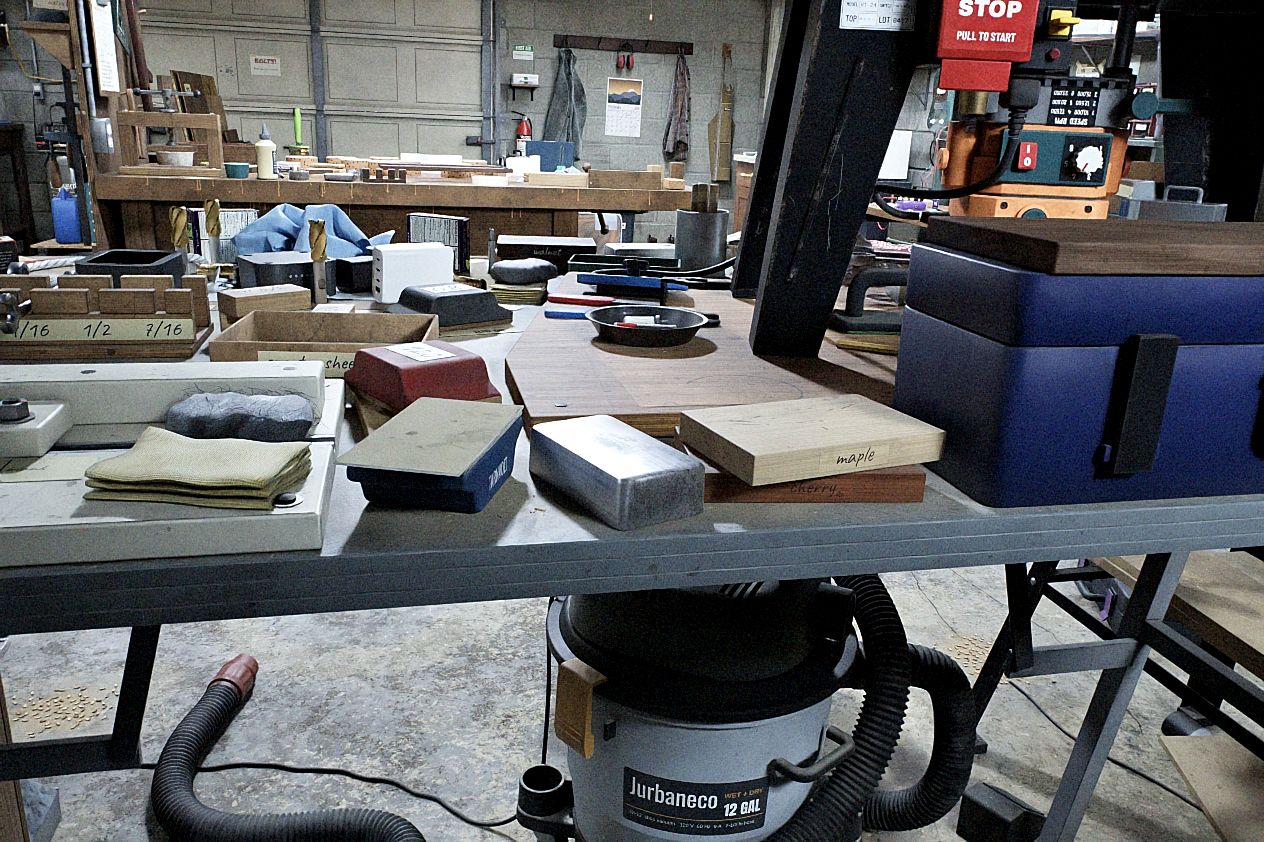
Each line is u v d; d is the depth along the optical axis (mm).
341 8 7006
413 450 530
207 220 1222
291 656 2083
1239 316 584
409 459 516
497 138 7431
